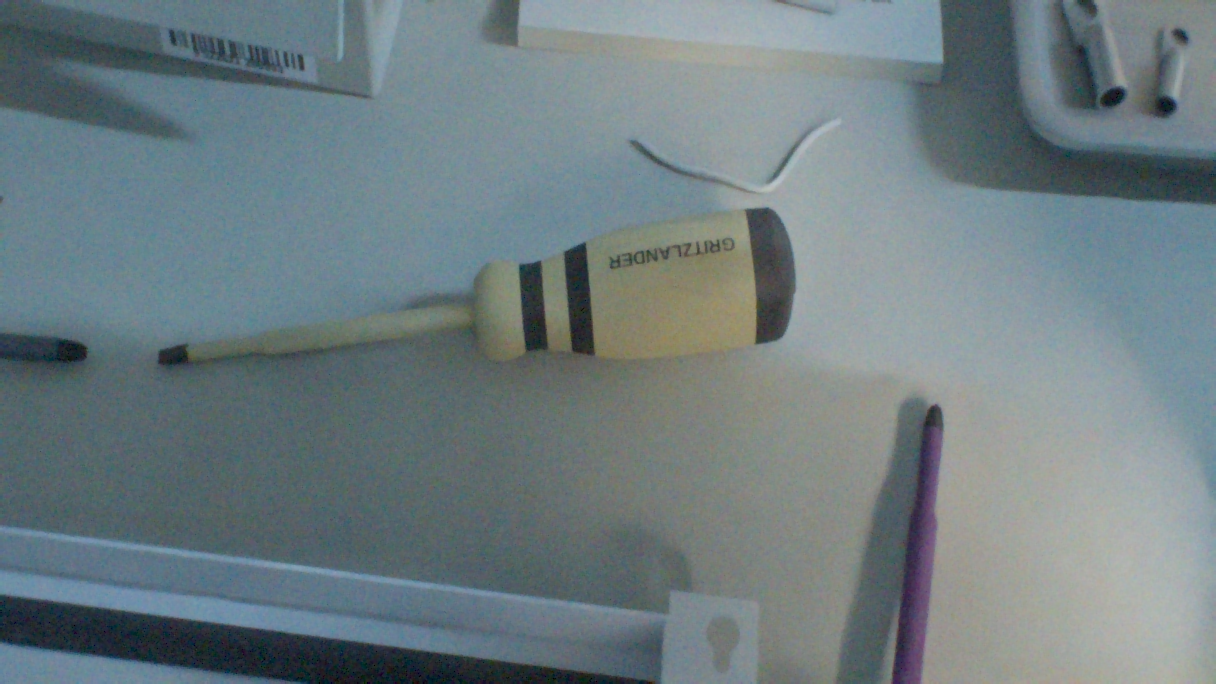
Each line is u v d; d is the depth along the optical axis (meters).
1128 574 0.487
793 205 0.543
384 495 0.491
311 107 0.554
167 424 0.499
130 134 0.547
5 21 0.563
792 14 0.567
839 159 0.552
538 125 0.554
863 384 0.513
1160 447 0.507
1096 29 0.562
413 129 0.551
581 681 0.462
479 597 0.458
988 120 0.562
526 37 0.565
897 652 0.462
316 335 0.504
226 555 0.480
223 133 0.548
